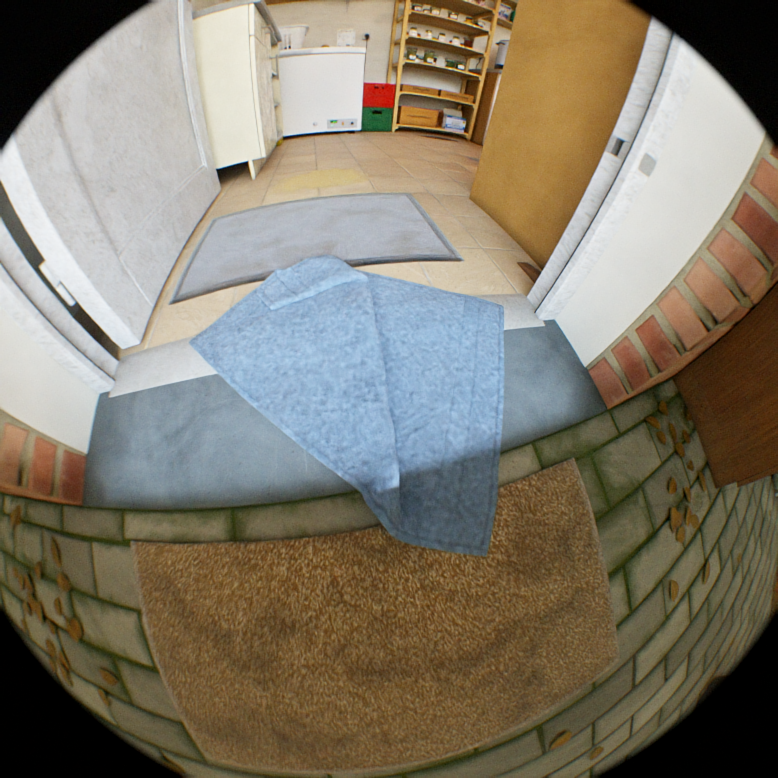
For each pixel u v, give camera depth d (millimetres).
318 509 290
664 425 388
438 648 201
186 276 483
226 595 210
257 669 160
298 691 151
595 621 200
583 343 435
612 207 246
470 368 408
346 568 251
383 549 267
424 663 189
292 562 247
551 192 471
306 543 262
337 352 390
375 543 270
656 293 255
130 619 146
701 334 191
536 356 441
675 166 134
